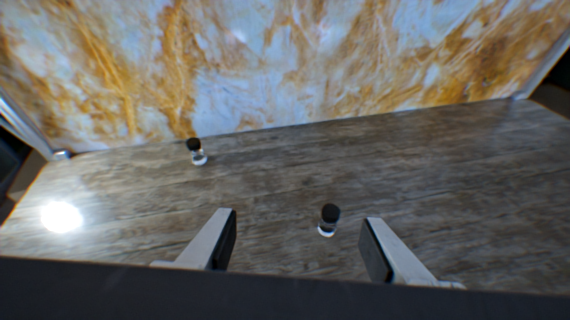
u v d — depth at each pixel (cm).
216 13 60.6
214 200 64.8
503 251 53.5
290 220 60.0
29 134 69.9
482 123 89.7
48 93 65.4
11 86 62.5
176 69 68.0
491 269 50.7
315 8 64.5
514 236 56.2
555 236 56.0
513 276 49.6
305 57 73.3
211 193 66.6
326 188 67.4
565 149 78.4
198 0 58.0
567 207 61.9
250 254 53.7
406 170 72.2
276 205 63.4
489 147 79.6
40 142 71.6
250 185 68.5
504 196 64.7
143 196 66.0
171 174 72.1
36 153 166.6
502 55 88.1
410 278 7.0
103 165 75.3
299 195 65.7
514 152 77.6
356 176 70.7
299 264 51.9
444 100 97.8
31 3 52.3
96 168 74.3
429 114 94.5
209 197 65.5
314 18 66.2
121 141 80.3
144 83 68.8
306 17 65.6
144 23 59.0
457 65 87.1
